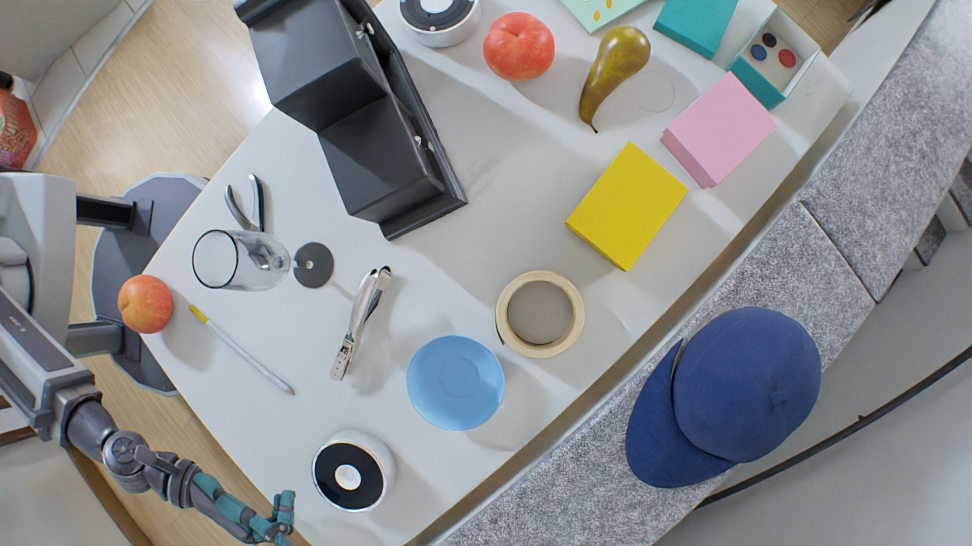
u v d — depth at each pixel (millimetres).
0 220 657
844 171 494
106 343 1099
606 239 527
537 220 588
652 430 498
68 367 524
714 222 568
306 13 397
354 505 564
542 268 587
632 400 518
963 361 1099
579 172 584
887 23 751
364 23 494
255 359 620
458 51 598
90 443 473
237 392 623
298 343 614
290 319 616
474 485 593
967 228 1528
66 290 712
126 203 1138
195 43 1435
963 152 471
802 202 506
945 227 1669
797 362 415
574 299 539
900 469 1122
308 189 615
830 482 1383
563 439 586
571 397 583
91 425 483
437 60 601
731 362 435
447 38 575
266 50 401
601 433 520
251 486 1400
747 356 429
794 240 501
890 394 1419
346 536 608
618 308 579
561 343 540
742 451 429
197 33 1435
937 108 476
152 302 575
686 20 548
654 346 599
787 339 423
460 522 609
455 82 598
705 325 510
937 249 1687
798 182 592
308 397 613
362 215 515
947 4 468
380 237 605
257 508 1399
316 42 395
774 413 415
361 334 586
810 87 554
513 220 591
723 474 506
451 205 580
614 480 518
